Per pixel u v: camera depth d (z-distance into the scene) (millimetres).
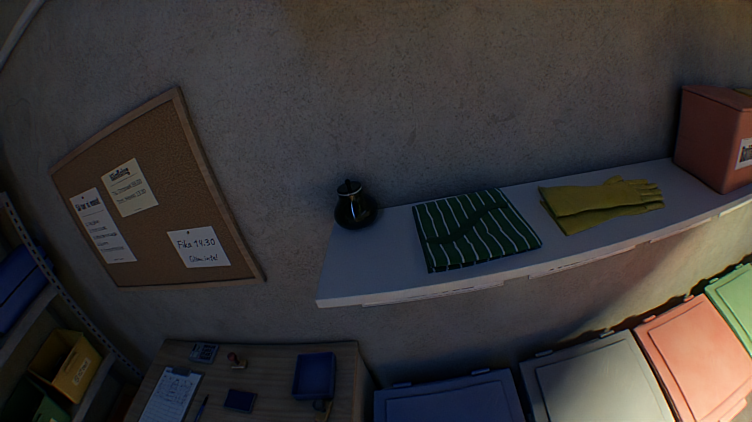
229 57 482
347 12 444
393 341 897
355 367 809
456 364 978
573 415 576
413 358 952
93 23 403
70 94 488
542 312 826
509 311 818
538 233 450
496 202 537
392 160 587
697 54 376
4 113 478
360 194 555
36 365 658
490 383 762
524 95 504
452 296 781
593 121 514
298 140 570
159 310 909
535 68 474
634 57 426
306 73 502
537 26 432
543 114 519
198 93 517
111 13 400
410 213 597
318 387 758
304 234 687
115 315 989
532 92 499
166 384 797
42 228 750
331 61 491
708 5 294
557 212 460
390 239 537
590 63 452
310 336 900
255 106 534
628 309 849
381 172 601
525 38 447
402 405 773
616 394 564
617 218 418
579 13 404
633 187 451
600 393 593
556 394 653
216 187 613
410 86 511
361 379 877
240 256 717
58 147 566
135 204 647
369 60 489
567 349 787
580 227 426
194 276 771
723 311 546
